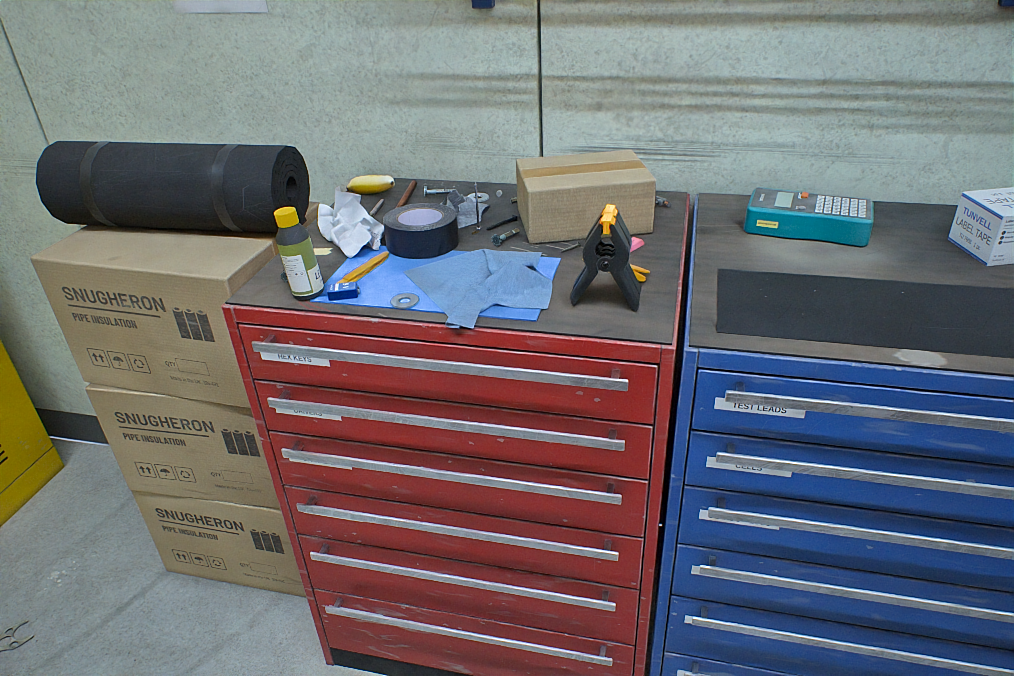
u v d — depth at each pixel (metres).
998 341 0.983
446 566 1.381
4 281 2.054
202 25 1.514
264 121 1.600
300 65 1.511
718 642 1.319
